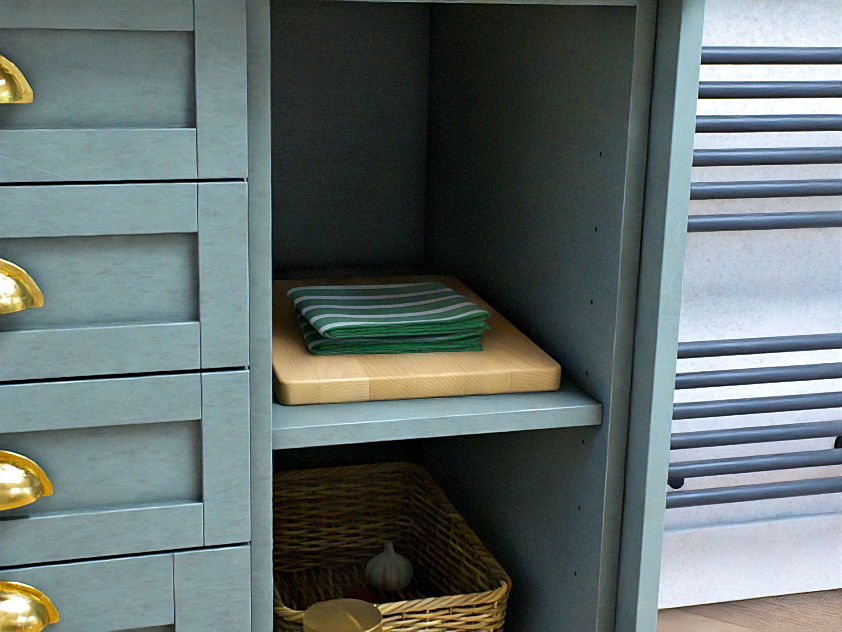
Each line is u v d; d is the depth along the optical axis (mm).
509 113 1318
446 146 1523
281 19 1514
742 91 1605
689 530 1860
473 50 1415
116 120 932
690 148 1036
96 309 963
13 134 908
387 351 1183
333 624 1156
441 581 1481
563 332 1209
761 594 1922
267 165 983
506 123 1327
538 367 1153
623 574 1156
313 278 1547
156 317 976
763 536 1897
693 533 1862
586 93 1133
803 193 1666
